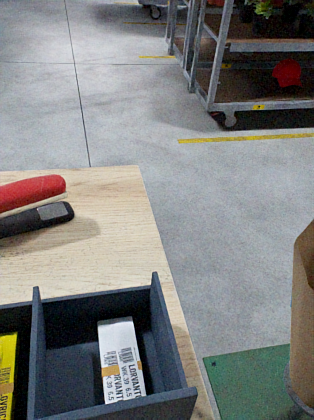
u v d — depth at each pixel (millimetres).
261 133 2530
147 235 494
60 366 349
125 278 439
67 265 446
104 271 444
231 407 1193
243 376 1269
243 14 2390
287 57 3052
